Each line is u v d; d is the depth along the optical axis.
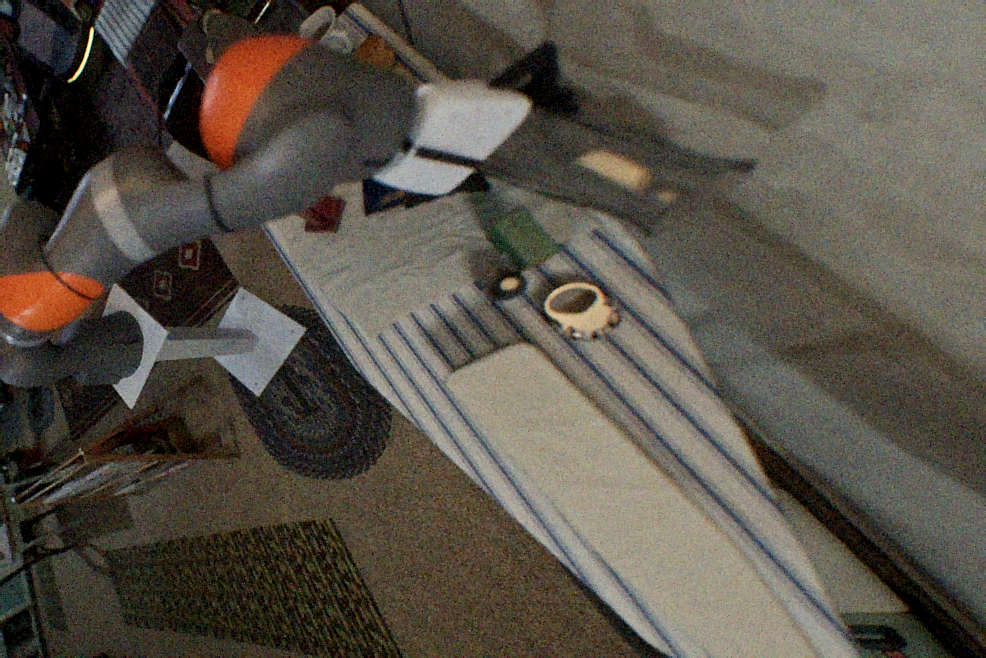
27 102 2.301
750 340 0.551
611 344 0.410
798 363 0.496
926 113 0.225
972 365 0.309
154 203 0.353
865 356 0.394
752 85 0.295
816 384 0.496
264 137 0.281
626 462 0.343
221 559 1.964
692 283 0.571
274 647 1.731
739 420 0.763
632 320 0.398
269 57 0.278
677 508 0.323
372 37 0.530
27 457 3.835
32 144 2.279
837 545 0.615
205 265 1.930
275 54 0.277
